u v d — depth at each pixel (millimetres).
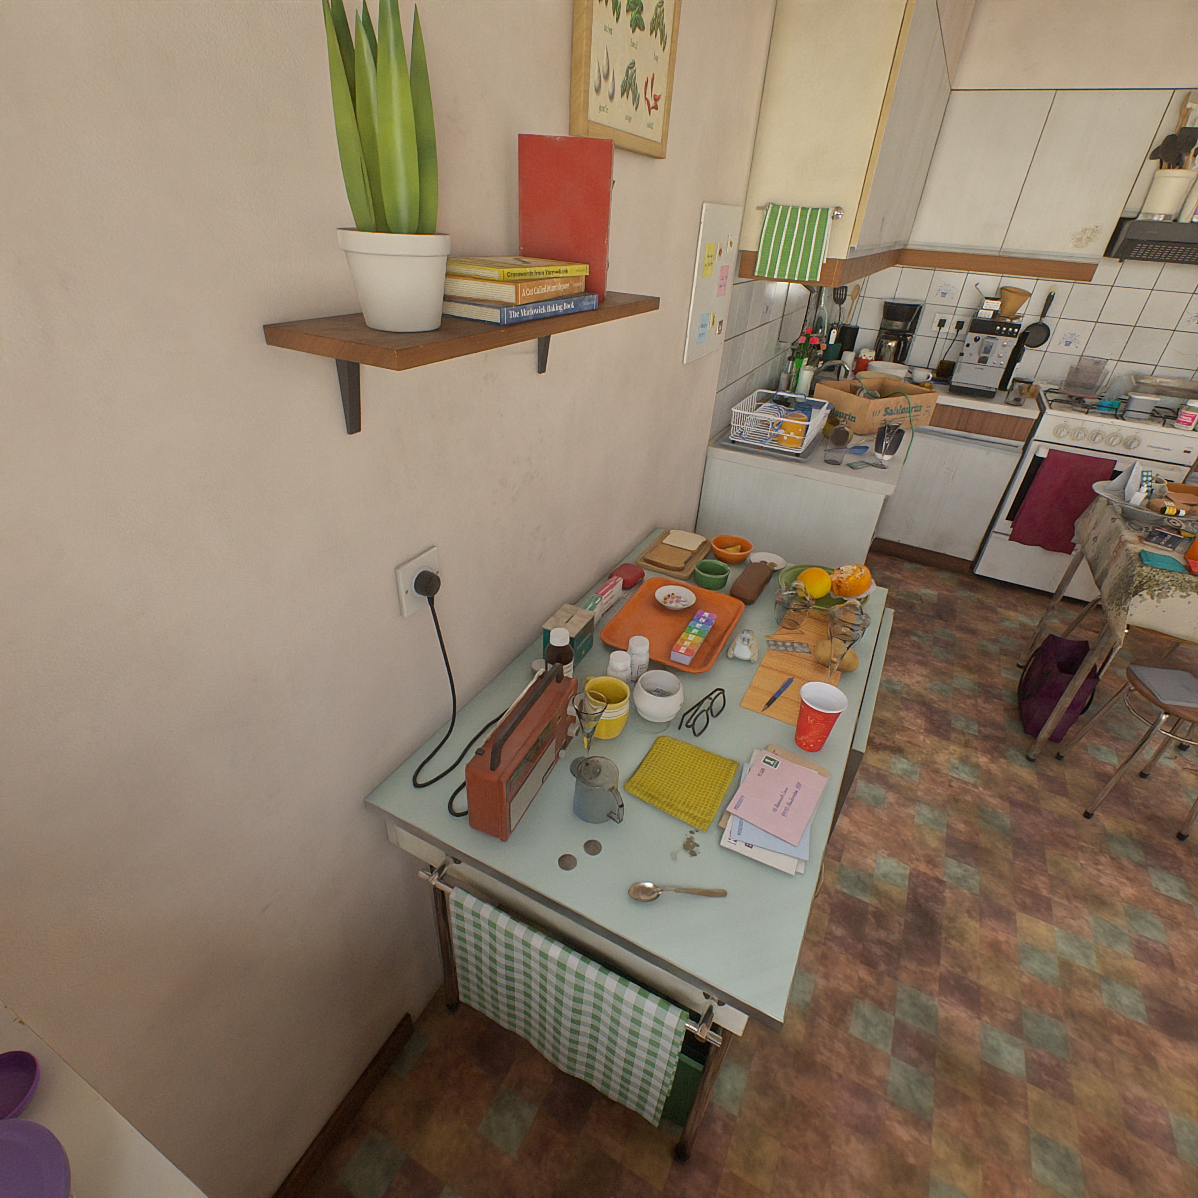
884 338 3206
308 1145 1128
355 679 875
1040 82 2539
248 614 688
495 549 1102
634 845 928
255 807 779
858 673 1318
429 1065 1310
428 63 687
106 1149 421
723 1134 1240
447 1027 1371
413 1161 1178
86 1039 663
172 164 501
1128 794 2073
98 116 452
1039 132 2606
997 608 3057
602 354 1244
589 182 834
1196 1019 1479
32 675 519
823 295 2903
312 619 772
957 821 1935
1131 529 1968
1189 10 2287
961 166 2764
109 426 516
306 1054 1037
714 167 1468
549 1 825
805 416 2026
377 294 589
